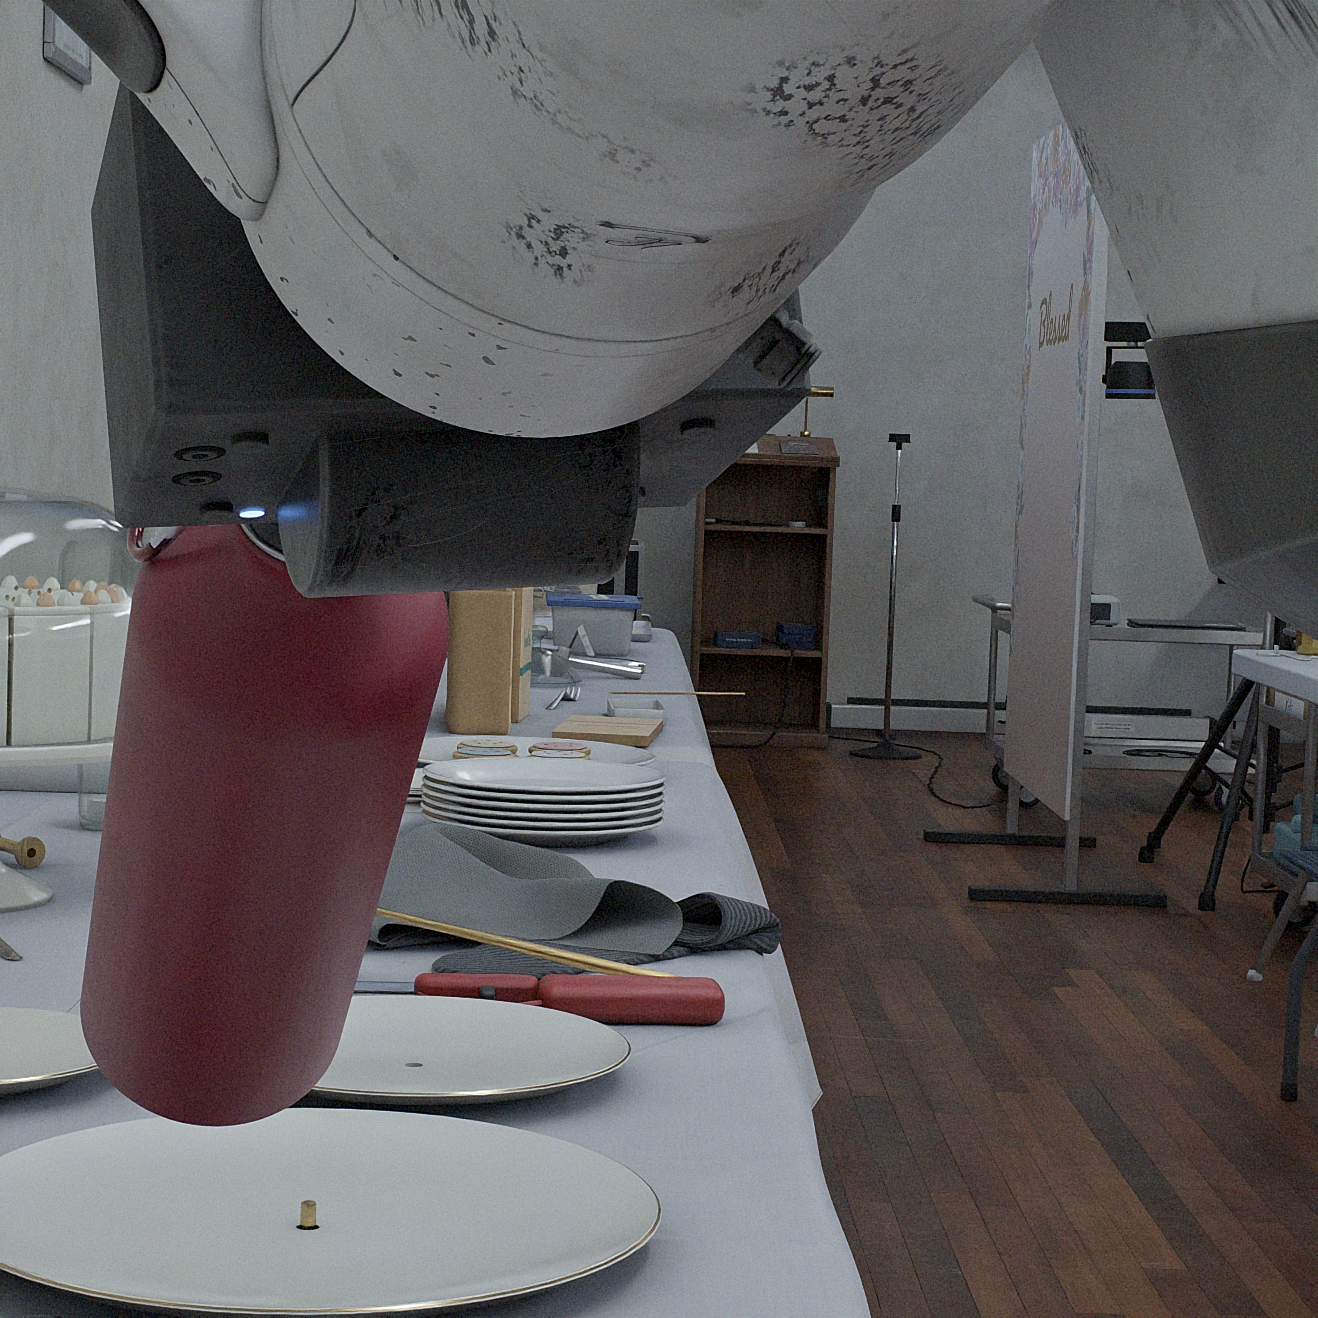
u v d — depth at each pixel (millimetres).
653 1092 1274
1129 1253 3563
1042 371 6913
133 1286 930
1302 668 4183
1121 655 10268
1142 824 7817
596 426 397
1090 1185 3891
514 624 2910
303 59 342
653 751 2740
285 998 690
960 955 5652
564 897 1671
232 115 362
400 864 1734
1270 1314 3329
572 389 375
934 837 7300
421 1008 1381
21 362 3119
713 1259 1015
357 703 600
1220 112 311
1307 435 309
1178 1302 3363
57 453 3338
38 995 1440
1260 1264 3536
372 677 600
